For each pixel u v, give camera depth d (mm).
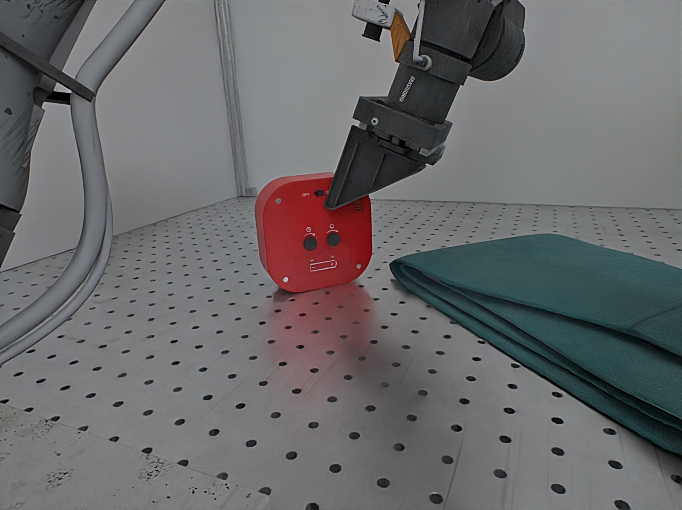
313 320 389
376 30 394
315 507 210
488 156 768
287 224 425
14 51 132
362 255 464
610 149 693
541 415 258
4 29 132
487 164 772
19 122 138
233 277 501
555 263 417
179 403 287
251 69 899
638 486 209
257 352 343
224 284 482
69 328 399
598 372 272
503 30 390
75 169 640
